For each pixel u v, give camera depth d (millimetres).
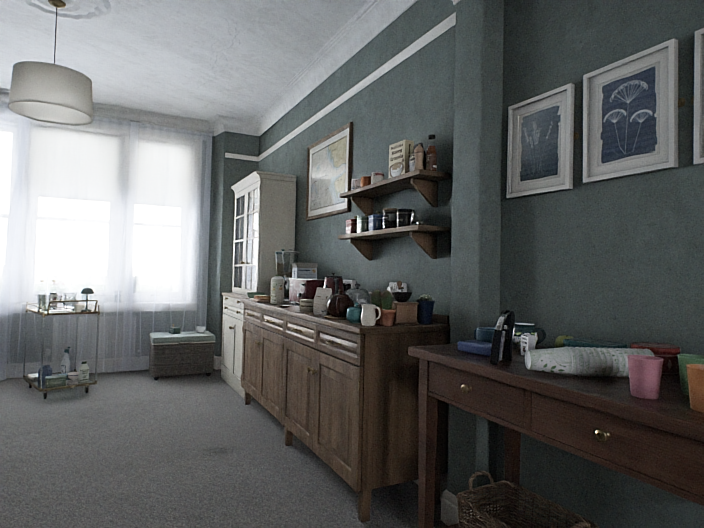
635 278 1609
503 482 1842
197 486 2553
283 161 4966
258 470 2774
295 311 3017
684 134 1487
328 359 2538
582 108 1814
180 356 5010
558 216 1894
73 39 3724
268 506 2355
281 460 2928
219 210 5660
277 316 3320
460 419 2189
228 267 5621
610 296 1687
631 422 1077
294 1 3126
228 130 5636
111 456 2928
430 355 1692
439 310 2551
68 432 3331
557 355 1324
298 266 3831
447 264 2504
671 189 1516
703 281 1425
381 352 2271
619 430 1102
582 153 1807
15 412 3752
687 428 941
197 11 3275
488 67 2155
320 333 2662
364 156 3372
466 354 1665
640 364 1110
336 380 2444
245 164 5732
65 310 4328
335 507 2361
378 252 3150
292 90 4570
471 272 2157
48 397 4198
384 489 2569
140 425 3514
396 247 2955
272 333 3406
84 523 2160
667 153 1519
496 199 2164
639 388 1114
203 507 2330
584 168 1770
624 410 1055
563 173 1866
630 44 1653
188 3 3179
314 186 4158
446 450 2459
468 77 2222
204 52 3895
